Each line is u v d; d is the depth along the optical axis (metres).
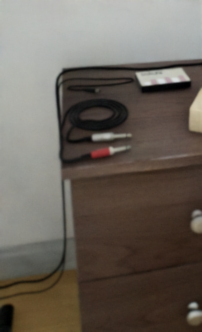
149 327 0.908
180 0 1.135
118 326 0.887
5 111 1.117
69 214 1.258
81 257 0.811
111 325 0.882
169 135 0.834
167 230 0.838
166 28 1.150
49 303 1.197
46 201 1.227
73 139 0.799
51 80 1.120
